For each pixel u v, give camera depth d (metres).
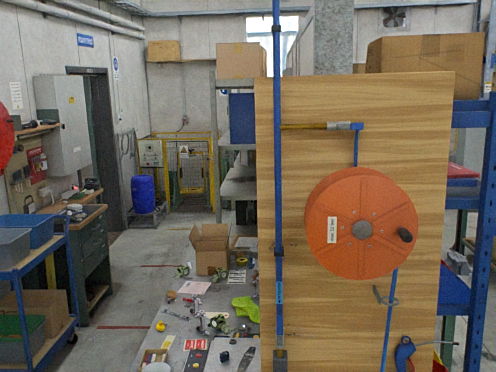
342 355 1.418
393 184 1.142
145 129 7.444
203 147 7.750
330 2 1.192
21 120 3.831
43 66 4.204
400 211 1.156
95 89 5.783
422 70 1.304
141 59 7.269
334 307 1.381
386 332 1.279
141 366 1.853
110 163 6.016
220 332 2.097
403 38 1.292
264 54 3.535
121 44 6.336
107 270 4.352
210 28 7.283
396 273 1.227
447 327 2.444
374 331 1.391
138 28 6.823
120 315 4.019
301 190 1.302
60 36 4.543
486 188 1.292
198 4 7.210
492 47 6.468
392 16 7.073
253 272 2.652
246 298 2.350
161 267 5.018
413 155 1.257
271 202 1.316
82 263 3.764
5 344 2.943
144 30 7.359
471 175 1.377
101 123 5.896
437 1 6.755
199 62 7.421
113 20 5.794
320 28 1.209
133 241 5.855
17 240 2.863
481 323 1.389
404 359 1.376
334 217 1.169
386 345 1.284
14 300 3.325
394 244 1.178
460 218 5.026
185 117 7.597
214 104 2.812
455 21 7.017
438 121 1.231
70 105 4.323
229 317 2.226
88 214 3.909
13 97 3.713
